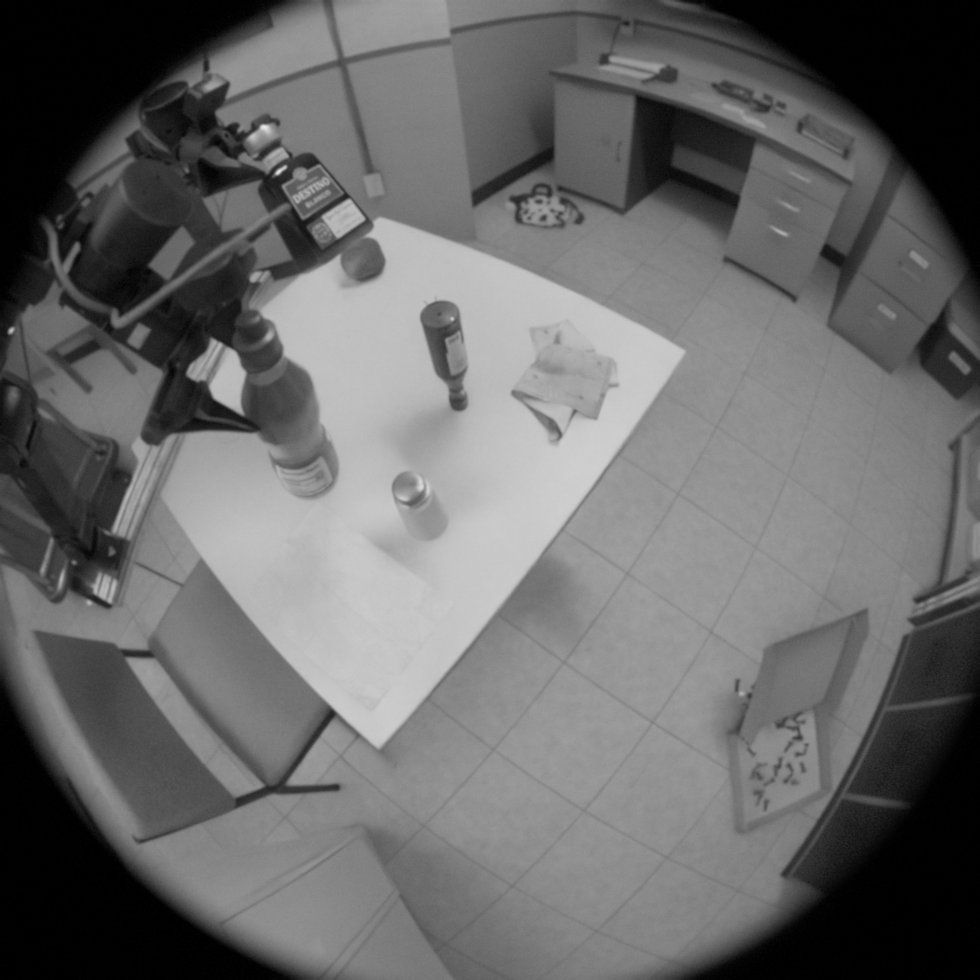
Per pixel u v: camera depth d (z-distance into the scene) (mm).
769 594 1220
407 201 1725
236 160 379
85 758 398
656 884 889
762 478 1378
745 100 1313
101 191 165
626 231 1942
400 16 933
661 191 2117
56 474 377
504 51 1446
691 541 1314
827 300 1727
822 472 1367
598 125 1610
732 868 873
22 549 1143
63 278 156
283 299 819
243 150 390
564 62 1744
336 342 749
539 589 1293
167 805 447
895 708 882
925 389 1489
